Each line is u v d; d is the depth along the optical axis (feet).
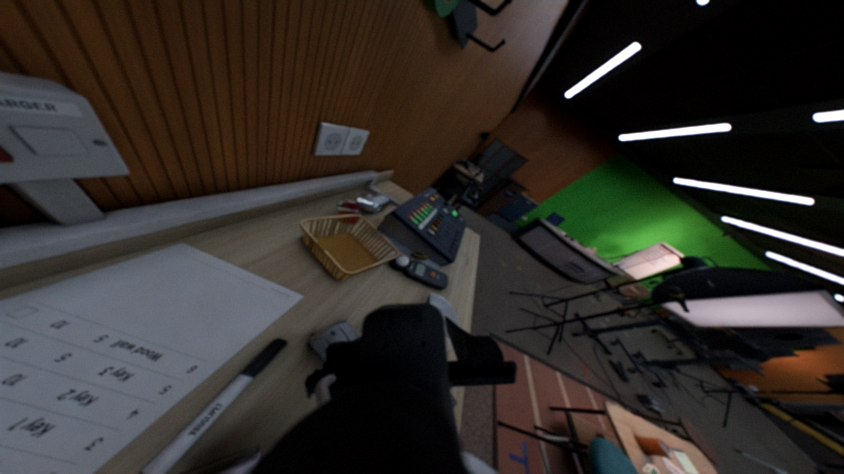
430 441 0.169
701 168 8.860
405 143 2.492
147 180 0.731
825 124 4.346
